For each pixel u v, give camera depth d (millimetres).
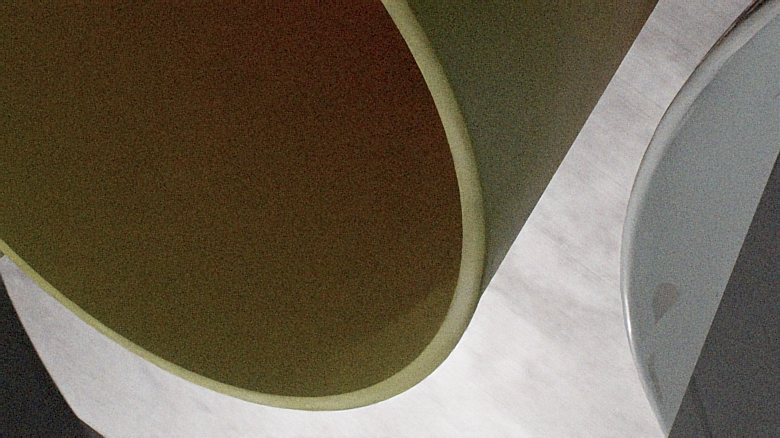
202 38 188
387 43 202
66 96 172
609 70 149
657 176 184
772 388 104
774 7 156
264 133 186
